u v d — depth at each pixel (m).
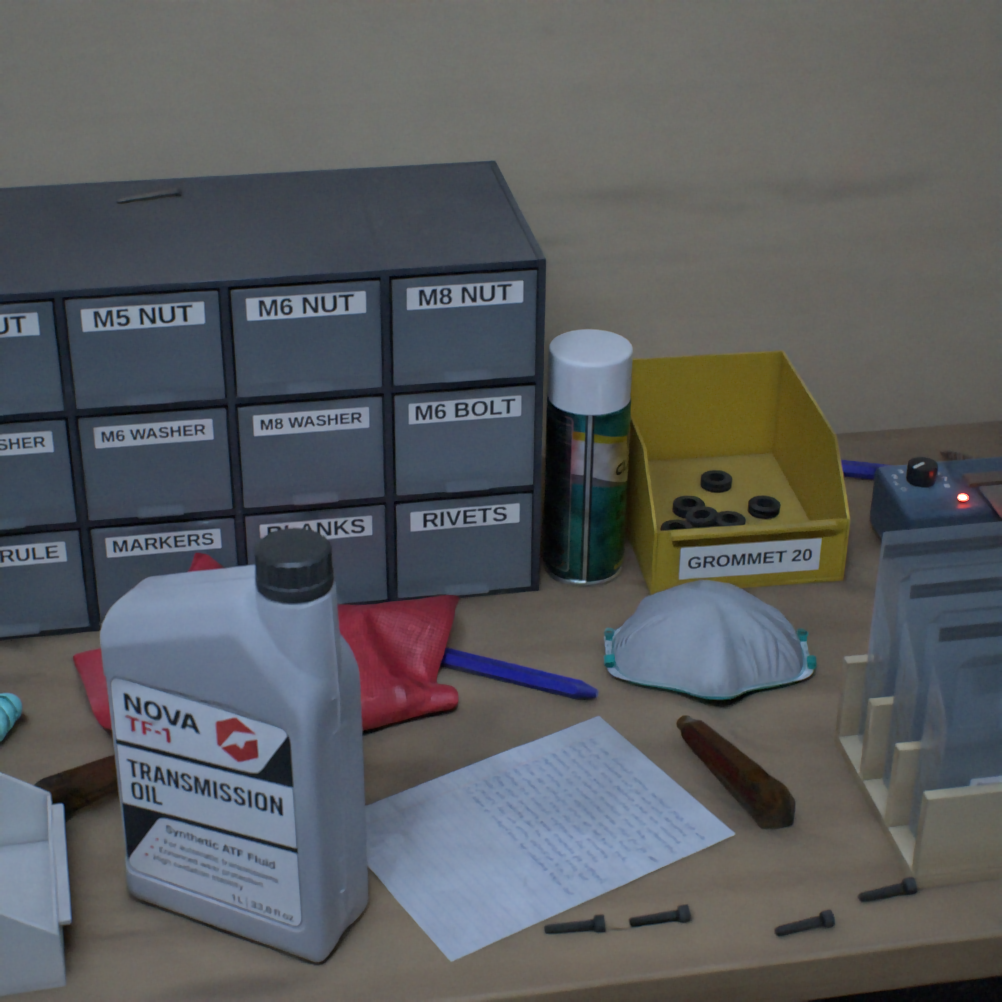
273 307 1.316
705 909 1.171
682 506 1.563
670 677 1.357
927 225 1.650
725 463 1.642
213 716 1.065
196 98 1.483
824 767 1.292
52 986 1.108
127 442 1.346
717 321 1.659
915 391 1.730
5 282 1.297
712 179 1.593
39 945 1.092
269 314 1.318
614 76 1.534
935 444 1.683
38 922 1.151
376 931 1.152
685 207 1.601
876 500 1.530
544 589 1.477
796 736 1.321
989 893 1.186
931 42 1.569
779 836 1.231
